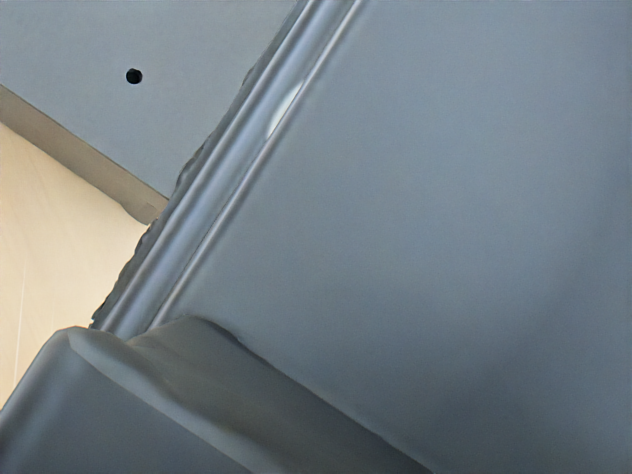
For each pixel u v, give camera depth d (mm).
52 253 481
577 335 183
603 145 187
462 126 189
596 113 188
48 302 475
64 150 461
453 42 191
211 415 94
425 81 190
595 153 187
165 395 93
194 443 91
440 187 188
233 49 456
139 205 463
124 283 294
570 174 186
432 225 187
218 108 449
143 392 92
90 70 443
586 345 183
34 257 479
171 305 188
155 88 446
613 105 188
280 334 186
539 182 187
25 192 485
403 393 183
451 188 187
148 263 289
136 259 295
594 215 185
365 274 186
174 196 296
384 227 187
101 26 448
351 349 185
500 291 185
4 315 470
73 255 482
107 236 487
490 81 189
